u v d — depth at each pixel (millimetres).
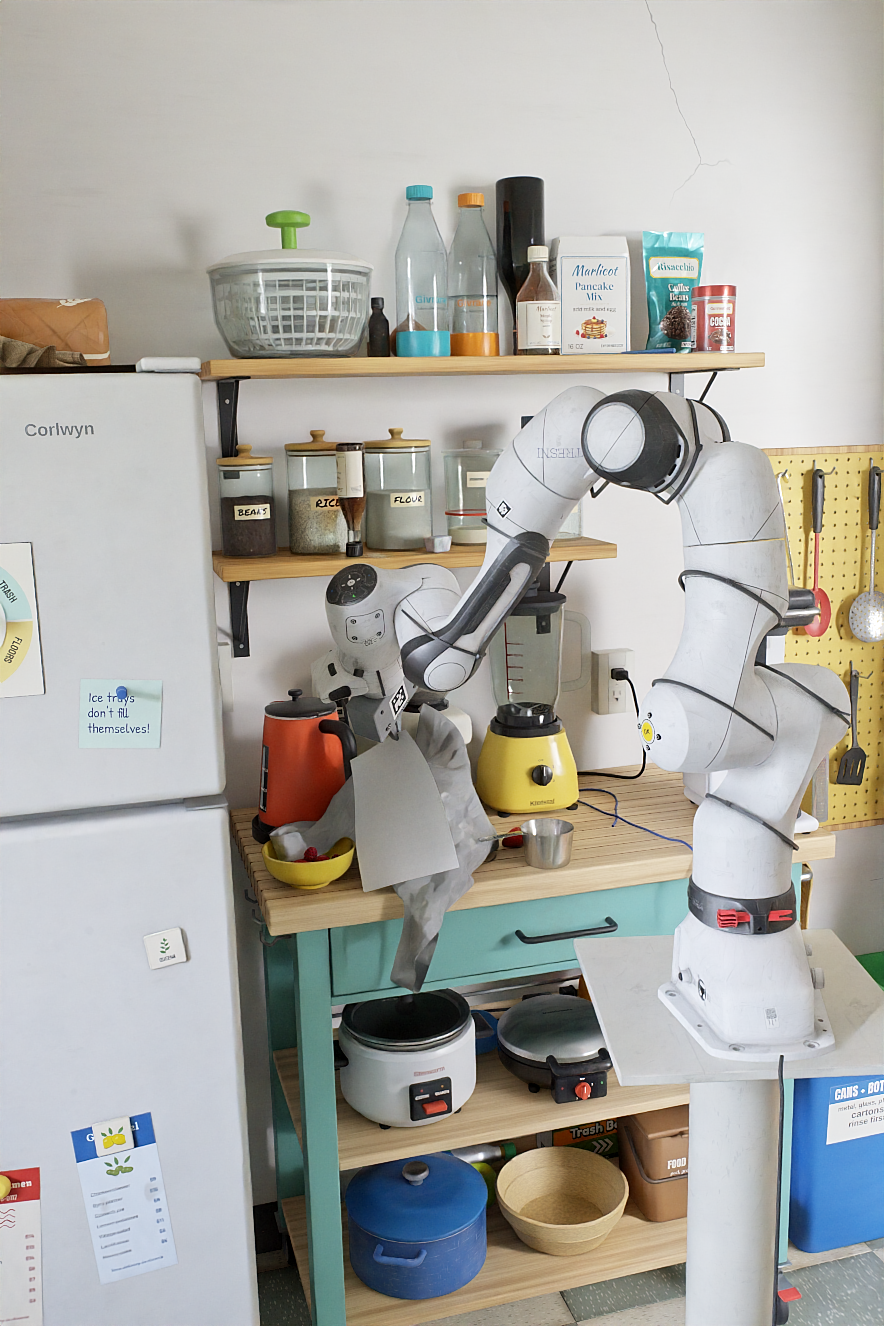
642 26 2170
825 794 2521
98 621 1381
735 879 1365
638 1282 2300
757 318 2336
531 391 2238
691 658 1332
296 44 2017
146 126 1977
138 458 1360
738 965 1338
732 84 2236
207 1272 1569
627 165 2210
